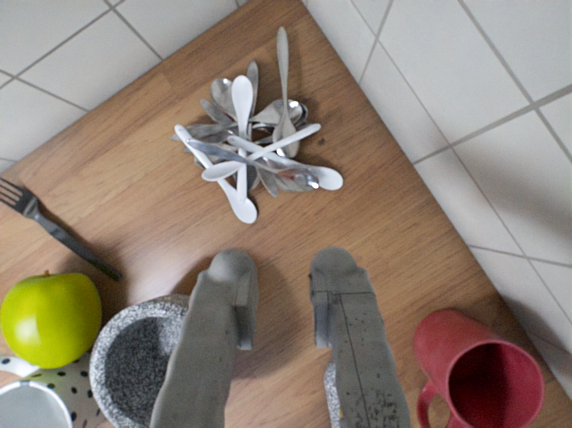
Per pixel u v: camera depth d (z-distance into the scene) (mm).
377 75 339
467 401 345
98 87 394
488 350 381
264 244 408
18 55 299
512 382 332
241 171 383
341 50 387
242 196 385
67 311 348
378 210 399
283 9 409
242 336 184
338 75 404
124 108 422
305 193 405
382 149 400
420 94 284
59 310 344
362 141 401
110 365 337
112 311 420
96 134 424
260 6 411
